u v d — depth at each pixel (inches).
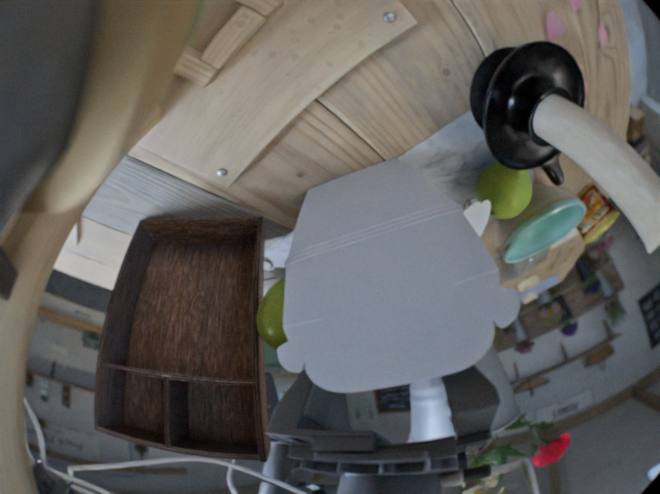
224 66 4.32
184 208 9.34
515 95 4.36
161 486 41.08
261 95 5.22
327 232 6.86
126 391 6.11
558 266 23.72
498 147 5.99
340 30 3.80
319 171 8.57
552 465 21.11
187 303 9.12
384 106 6.37
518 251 11.68
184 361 7.57
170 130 5.57
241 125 5.93
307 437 3.33
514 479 28.86
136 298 8.63
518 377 72.89
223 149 6.54
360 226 6.41
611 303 44.17
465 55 4.51
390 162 8.02
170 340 7.97
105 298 75.33
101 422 4.01
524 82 3.92
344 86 5.76
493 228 12.99
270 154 7.69
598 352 42.34
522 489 20.92
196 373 7.37
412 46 4.53
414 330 3.90
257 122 5.93
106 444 39.71
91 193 3.02
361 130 7.15
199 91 4.77
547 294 65.81
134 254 8.73
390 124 6.96
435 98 6.02
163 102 4.75
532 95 3.82
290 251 7.18
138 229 9.10
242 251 11.18
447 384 3.20
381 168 7.99
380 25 3.64
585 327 56.90
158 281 9.49
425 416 10.13
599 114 4.62
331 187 8.53
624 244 48.63
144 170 7.25
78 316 50.07
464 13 3.23
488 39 3.80
